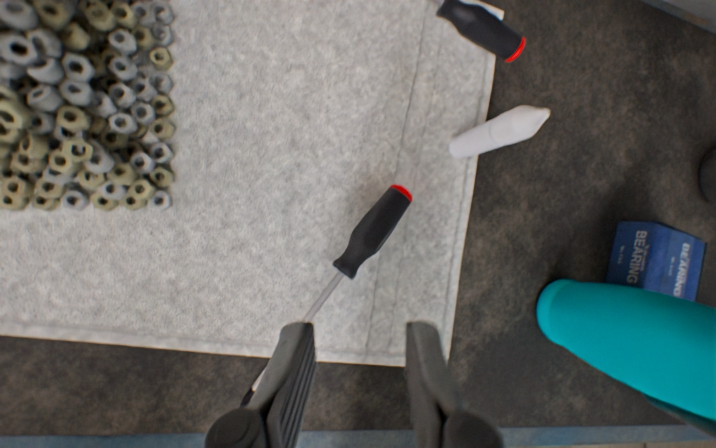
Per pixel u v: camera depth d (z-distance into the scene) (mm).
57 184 190
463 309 278
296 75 242
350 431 255
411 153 266
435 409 85
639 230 303
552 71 308
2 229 194
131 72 193
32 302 198
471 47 282
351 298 250
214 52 227
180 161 220
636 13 338
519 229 295
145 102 212
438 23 274
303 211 242
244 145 232
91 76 179
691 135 356
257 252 233
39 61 163
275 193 237
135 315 212
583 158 316
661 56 346
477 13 255
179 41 222
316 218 244
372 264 255
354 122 253
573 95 314
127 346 212
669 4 356
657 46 345
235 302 228
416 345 110
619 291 237
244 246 230
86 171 186
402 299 261
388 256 259
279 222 237
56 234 201
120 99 191
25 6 155
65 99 176
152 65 217
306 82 244
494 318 286
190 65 223
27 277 197
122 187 198
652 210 339
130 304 211
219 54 228
